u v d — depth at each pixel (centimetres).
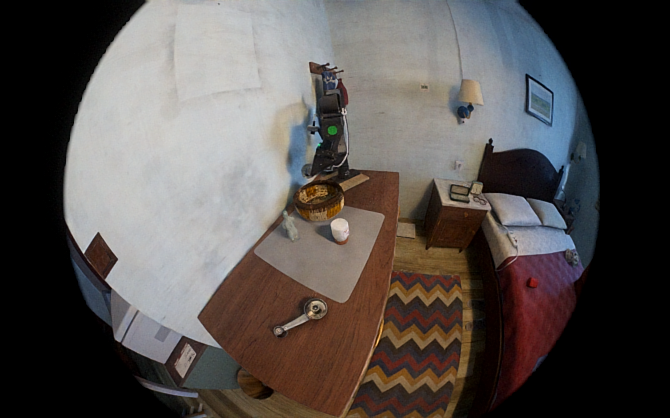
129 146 11.1
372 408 25.2
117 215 9.3
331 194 69.0
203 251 32.9
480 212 81.9
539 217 47.7
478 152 90.3
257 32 32.1
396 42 70.4
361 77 98.8
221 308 29.3
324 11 65.1
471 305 66.1
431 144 107.9
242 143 43.8
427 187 130.3
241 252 46.8
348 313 28.9
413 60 74.9
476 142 87.2
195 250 30.4
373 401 30.4
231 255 42.6
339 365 18.4
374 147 130.6
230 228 42.6
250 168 48.7
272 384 13.5
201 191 32.5
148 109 13.2
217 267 37.0
